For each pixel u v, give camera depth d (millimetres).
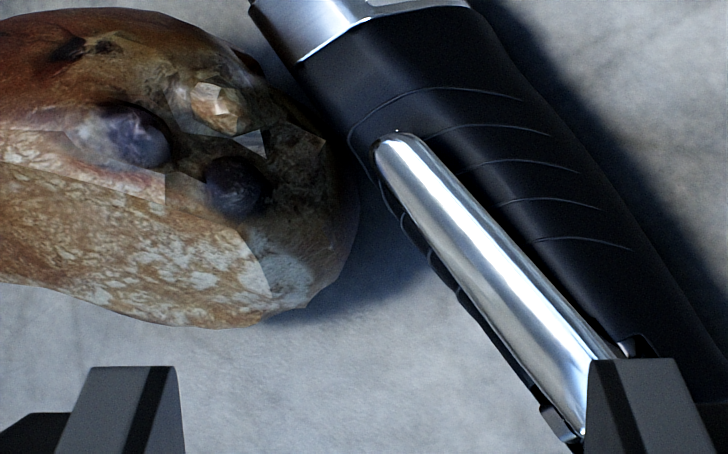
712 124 322
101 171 294
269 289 327
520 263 295
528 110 313
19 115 292
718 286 324
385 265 364
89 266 342
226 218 303
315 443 378
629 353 294
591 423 141
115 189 297
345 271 370
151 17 317
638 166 331
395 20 313
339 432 375
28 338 423
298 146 317
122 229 316
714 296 324
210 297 343
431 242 302
